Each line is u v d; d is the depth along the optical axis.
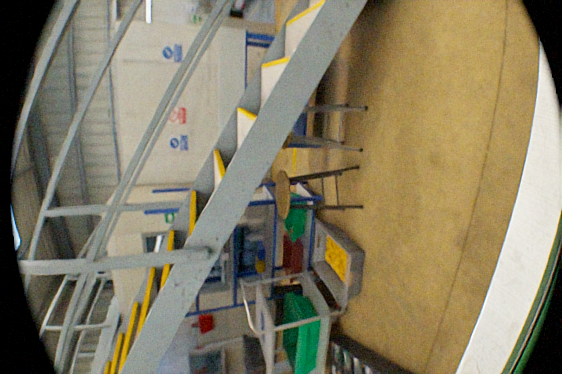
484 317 0.287
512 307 0.252
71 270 1.065
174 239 1.978
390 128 1.614
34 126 5.291
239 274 2.928
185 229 1.998
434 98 1.279
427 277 1.364
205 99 3.734
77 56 5.459
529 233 0.236
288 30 1.806
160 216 3.180
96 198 6.493
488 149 1.016
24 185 5.082
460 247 1.165
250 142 1.262
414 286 1.458
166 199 3.356
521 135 0.874
